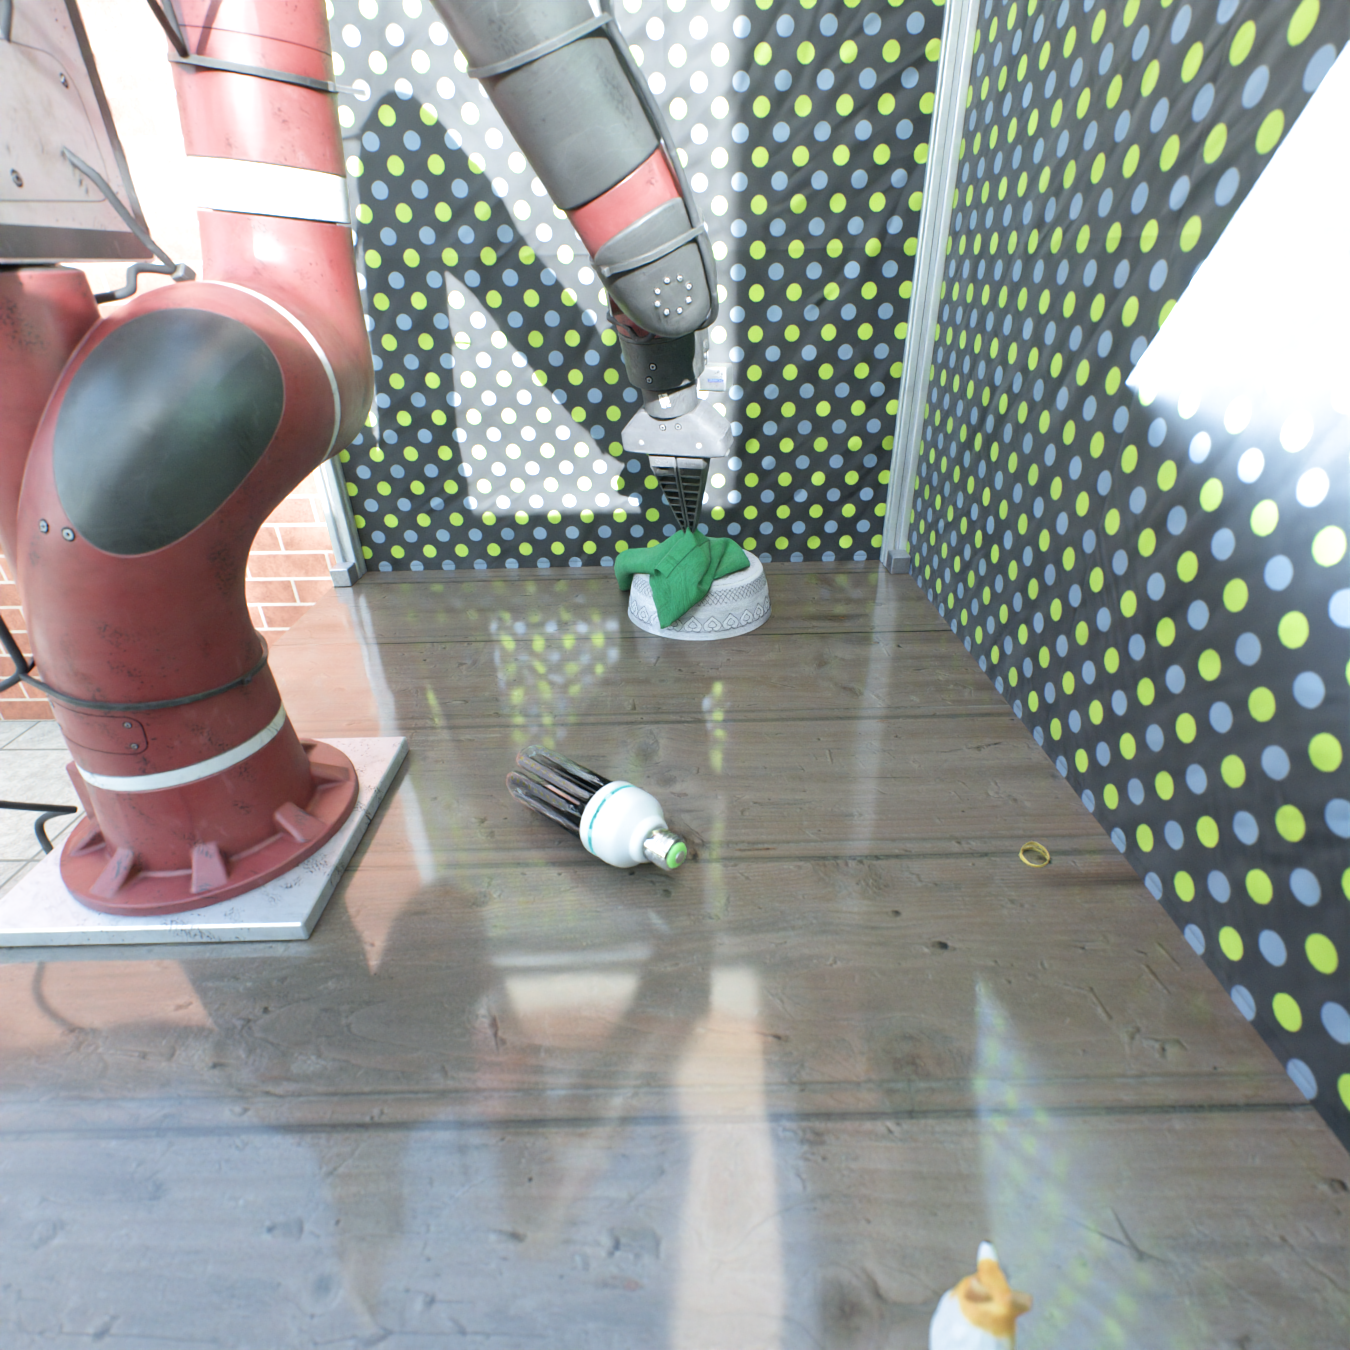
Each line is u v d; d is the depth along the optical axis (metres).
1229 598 0.455
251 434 0.439
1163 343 0.511
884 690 0.795
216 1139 0.400
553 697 0.796
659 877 0.562
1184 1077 0.419
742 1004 0.465
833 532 1.112
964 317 0.858
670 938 0.511
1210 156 0.462
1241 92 0.436
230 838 0.545
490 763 0.694
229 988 0.483
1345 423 0.374
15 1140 0.402
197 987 0.484
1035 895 0.539
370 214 0.908
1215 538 0.466
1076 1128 0.395
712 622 0.902
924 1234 0.354
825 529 1.110
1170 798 0.515
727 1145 0.392
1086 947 0.498
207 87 0.495
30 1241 0.360
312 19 0.511
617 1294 0.336
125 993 0.482
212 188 0.524
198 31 0.483
